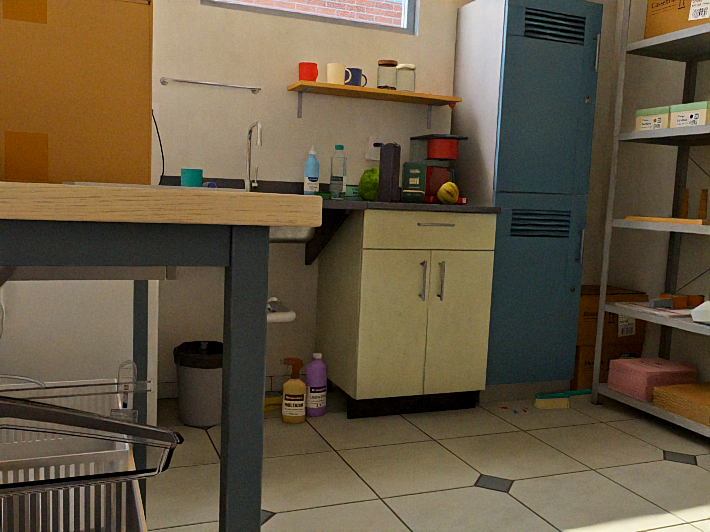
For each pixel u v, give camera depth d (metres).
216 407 2.605
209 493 2.031
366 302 2.649
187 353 2.718
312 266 3.100
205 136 2.858
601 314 3.073
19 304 2.171
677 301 2.892
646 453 2.519
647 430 2.781
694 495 2.167
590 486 2.202
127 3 0.855
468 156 3.126
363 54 3.073
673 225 2.703
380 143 3.078
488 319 2.867
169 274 1.236
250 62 2.891
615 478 2.275
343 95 3.031
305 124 3.011
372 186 2.854
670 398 2.736
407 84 3.169
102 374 2.289
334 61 3.027
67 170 0.850
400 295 2.701
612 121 3.589
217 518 1.879
